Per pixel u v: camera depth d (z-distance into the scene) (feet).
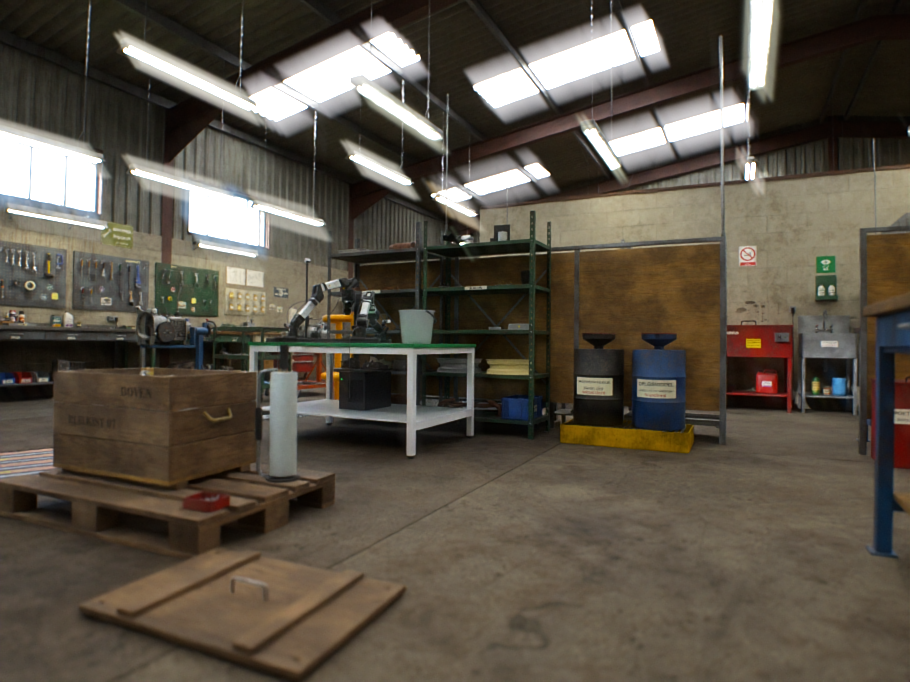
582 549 6.764
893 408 6.502
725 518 7.979
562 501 8.849
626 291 15.105
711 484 9.952
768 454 12.724
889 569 6.074
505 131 39.138
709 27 29.168
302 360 36.334
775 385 21.398
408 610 5.168
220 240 32.670
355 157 25.739
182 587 5.196
